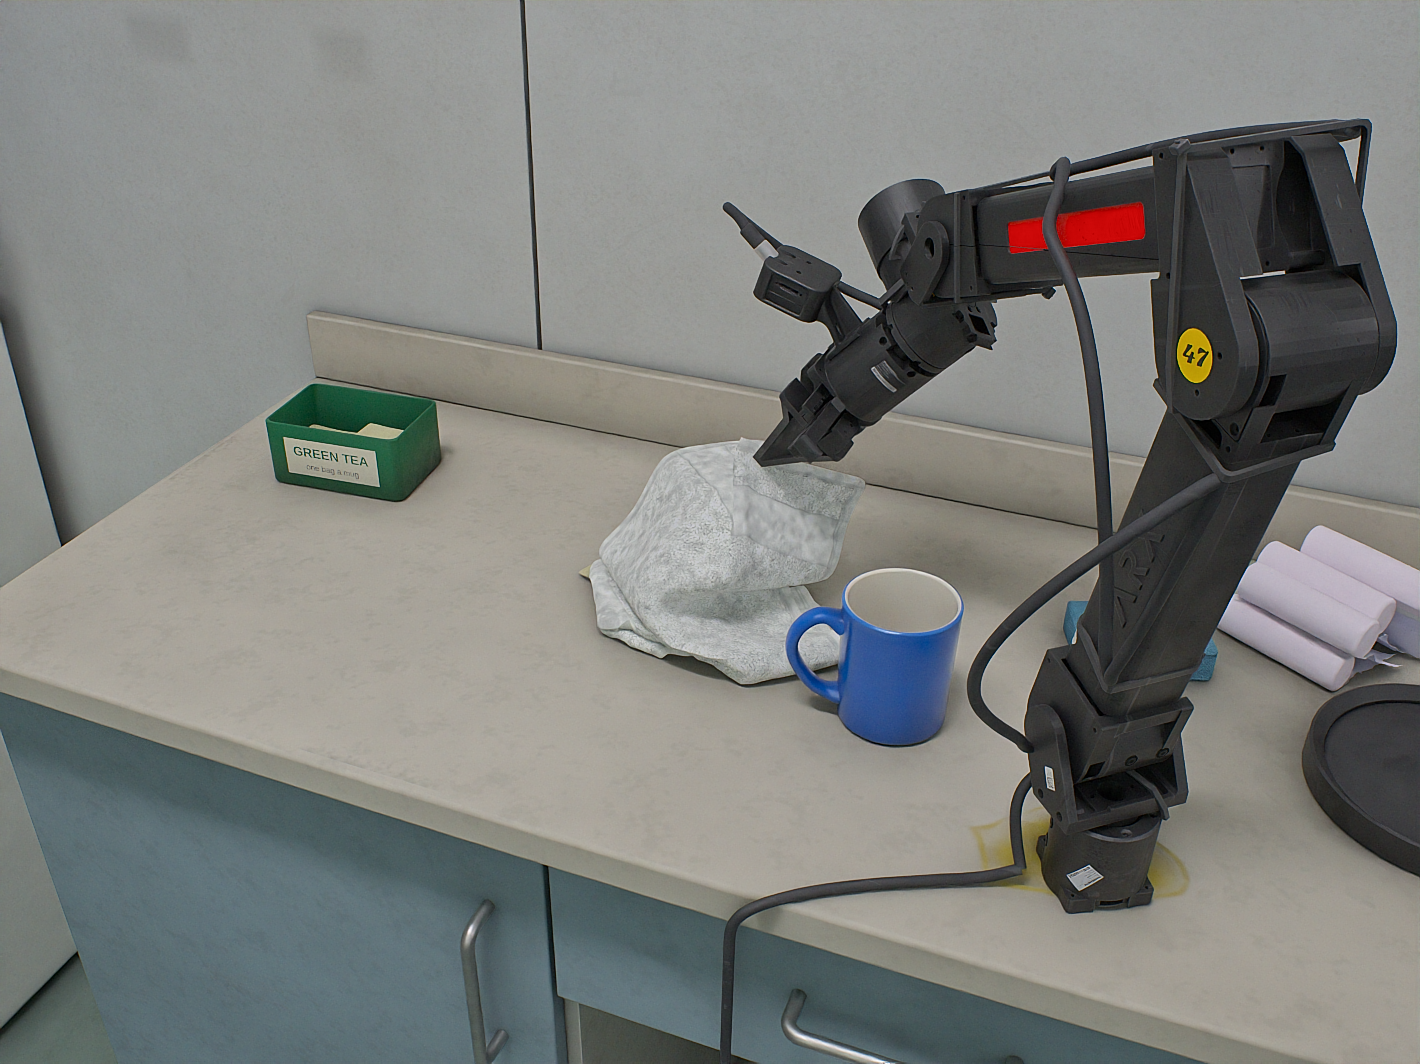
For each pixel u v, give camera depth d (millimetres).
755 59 1070
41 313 1514
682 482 1005
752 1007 881
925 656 858
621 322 1237
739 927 846
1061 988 730
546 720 918
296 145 1273
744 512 958
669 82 1106
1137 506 652
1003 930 763
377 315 1337
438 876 936
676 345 1227
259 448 1251
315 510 1155
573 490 1191
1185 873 802
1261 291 553
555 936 921
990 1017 804
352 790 875
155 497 1170
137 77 1302
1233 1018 710
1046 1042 797
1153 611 630
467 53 1160
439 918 961
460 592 1050
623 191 1171
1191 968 740
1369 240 570
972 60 1009
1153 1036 722
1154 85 970
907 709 880
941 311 833
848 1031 857
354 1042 1091
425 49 1173
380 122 1226
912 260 812
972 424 1157
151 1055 1244
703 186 1141
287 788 952
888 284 868
